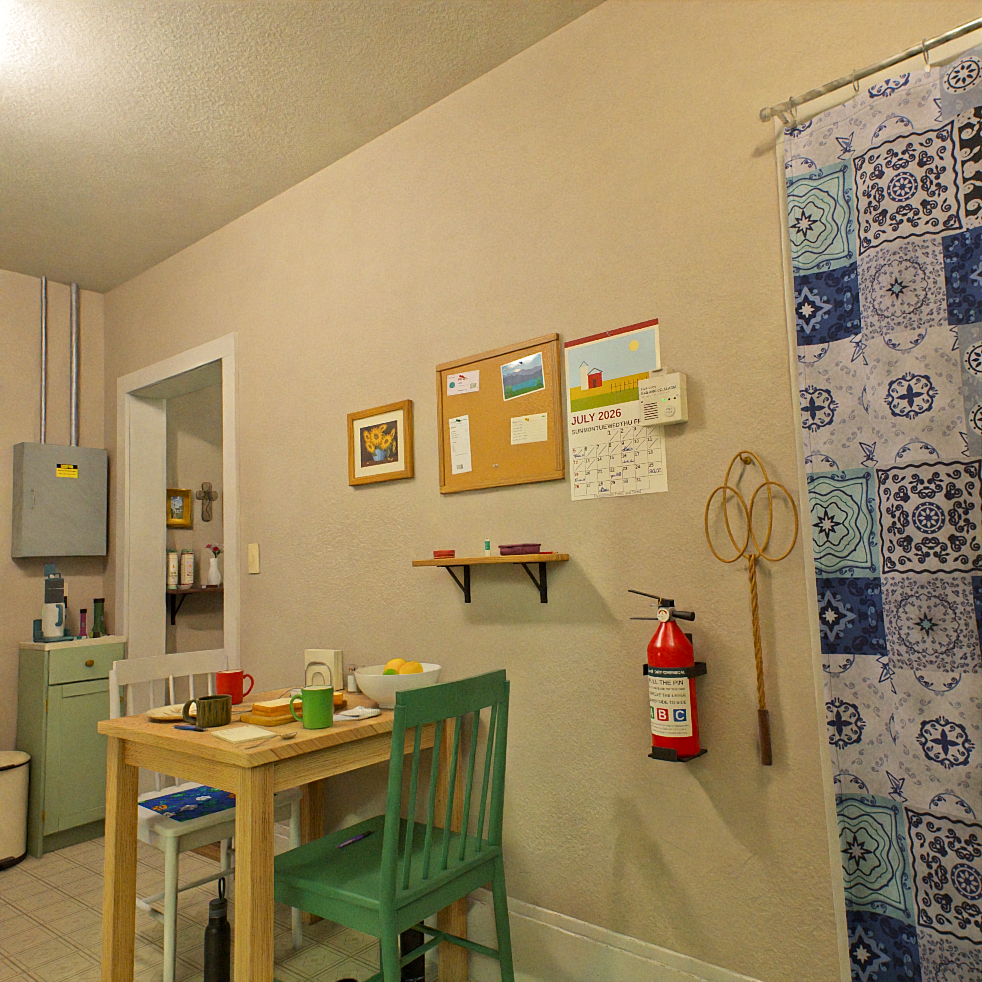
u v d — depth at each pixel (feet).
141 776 11.880
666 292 6.176
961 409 4.643
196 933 8.217
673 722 5.565
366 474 8.405
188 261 11.226
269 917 5.581
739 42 5.888
